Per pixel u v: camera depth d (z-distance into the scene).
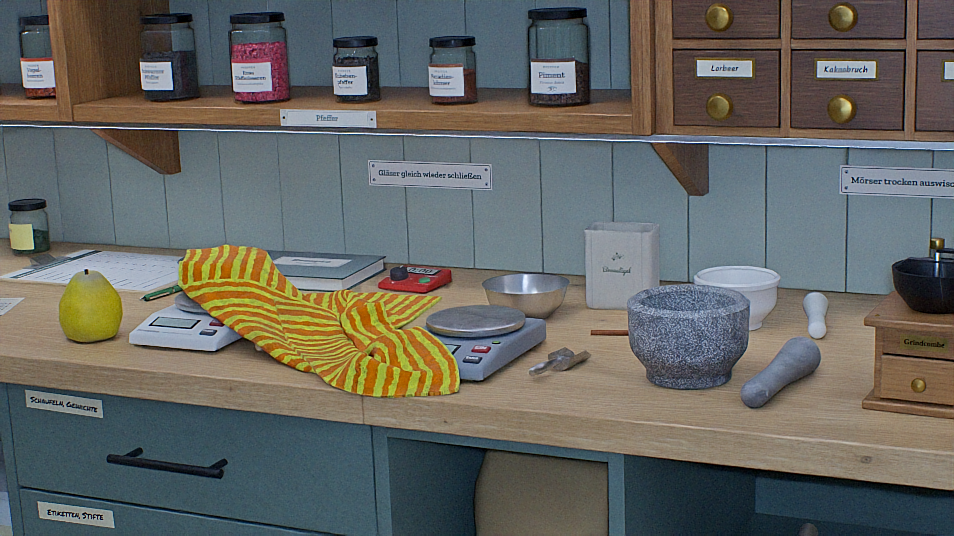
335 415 1.778
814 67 1.803
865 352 1.832
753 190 2.136
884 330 1.606
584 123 1.934
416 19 2.292
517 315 1.886
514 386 1.755
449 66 2.044
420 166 2.342
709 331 1.680
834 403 1.650
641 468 1.719
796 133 1.835
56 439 1.994
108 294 2.003
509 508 1.883
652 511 1.767
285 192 2.456
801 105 1.821
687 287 1.798
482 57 2.262
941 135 1.765
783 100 1.832
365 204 2.400
